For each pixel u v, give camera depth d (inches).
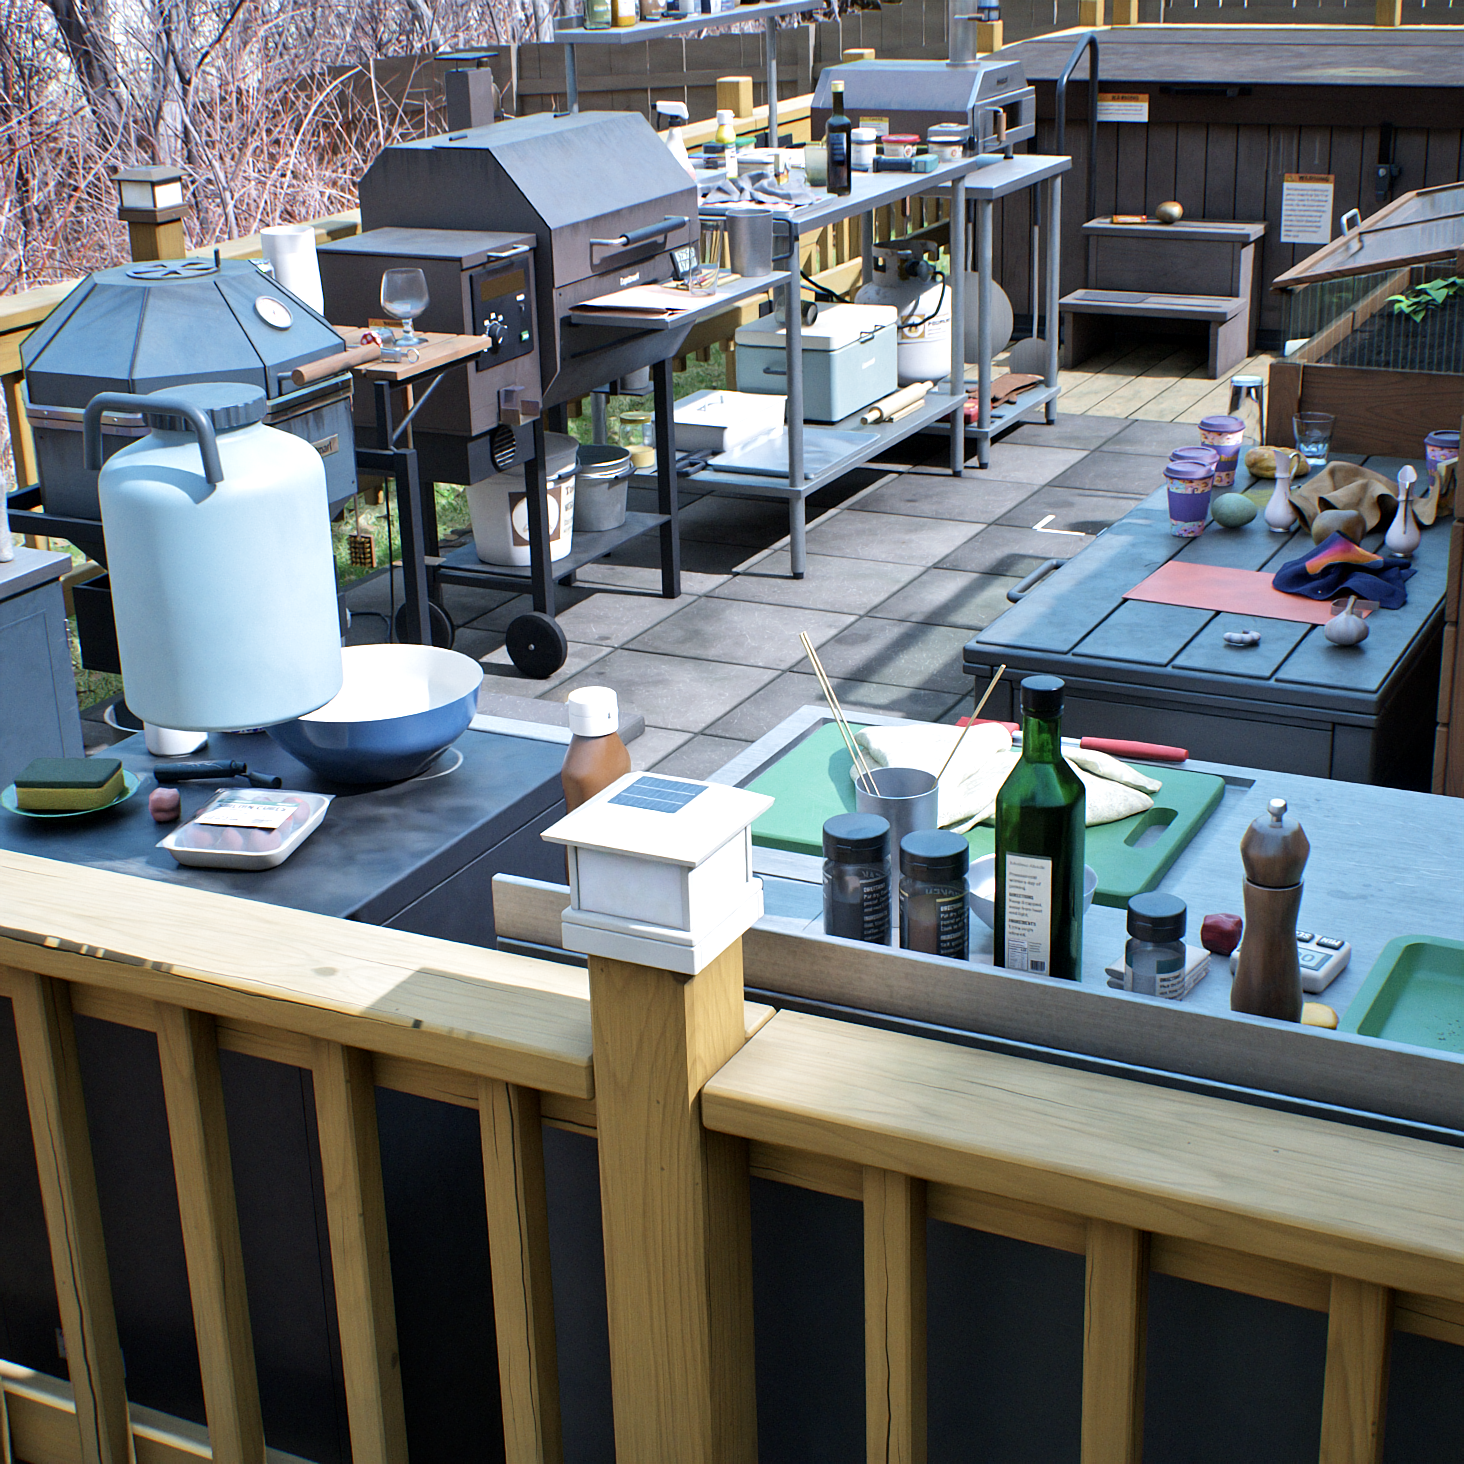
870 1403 72.60
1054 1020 70.14
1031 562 238.60
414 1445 94.96
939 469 274.34
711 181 235.85
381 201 202.19
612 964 68.91
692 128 294.18
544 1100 76.57
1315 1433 70.86
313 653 87.46
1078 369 322.17
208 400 85.37
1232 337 317.53
